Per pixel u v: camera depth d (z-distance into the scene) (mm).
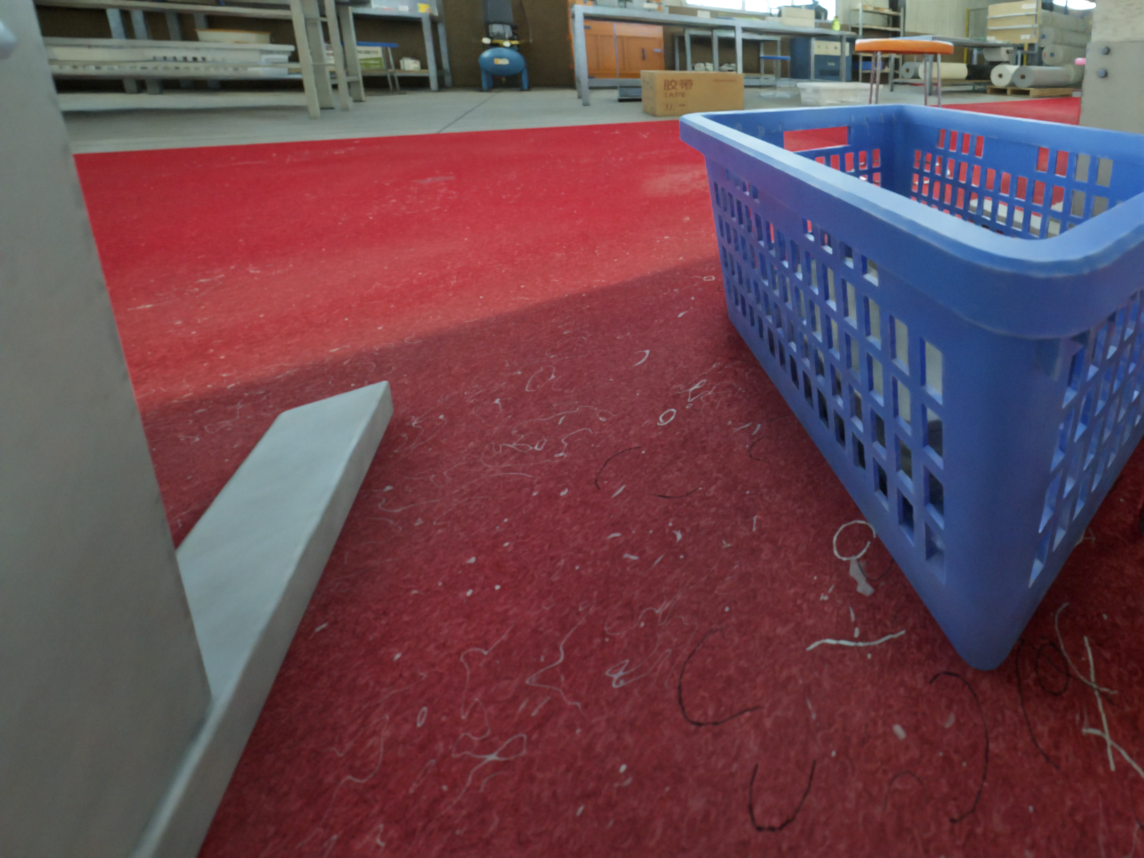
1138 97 599
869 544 277
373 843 167
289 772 183
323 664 216
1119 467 326
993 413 179
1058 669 221
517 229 765
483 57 3610
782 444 348
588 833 171
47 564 127
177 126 1666
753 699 208
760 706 206
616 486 310
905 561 257
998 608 208
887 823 175
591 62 4223
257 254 644
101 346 147
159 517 161
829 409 314
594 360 438
